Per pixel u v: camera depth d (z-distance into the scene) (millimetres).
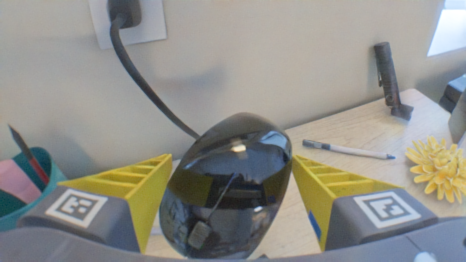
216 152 118
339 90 403
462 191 246
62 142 228
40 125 203
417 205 74
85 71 209
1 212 133
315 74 357
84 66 206
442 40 593
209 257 106
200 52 259
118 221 59
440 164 272
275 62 312
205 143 122
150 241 200
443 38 609
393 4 356
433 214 67
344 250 50
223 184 111
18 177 117
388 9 357
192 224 108
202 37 251
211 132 128
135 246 67
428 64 511
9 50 150
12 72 160
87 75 212
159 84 256
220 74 285
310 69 347
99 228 51
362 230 64
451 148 314
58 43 182
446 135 358
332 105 416
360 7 329
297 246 213
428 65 513
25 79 173
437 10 423
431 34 454
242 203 109
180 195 112
